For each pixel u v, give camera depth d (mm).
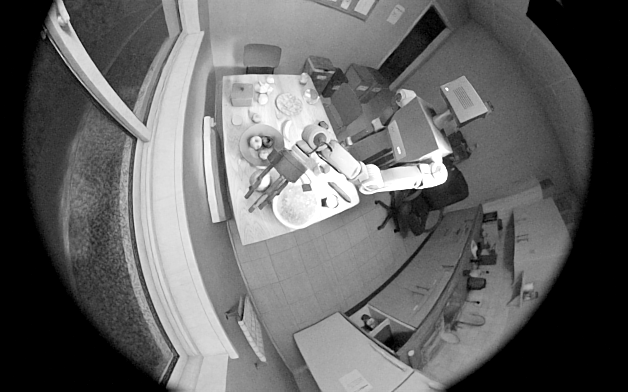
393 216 1727
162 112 494
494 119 1542
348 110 1459
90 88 128
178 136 487
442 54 2268
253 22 1249
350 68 2153
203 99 1028
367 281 1265
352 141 1209
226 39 1305
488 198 1446
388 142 2490
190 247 337
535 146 806
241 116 939
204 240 525
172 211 365
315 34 1617
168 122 490
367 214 1707
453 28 1730
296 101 1150
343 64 2254
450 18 1513
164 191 381
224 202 921
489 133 1660
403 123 671
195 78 799
